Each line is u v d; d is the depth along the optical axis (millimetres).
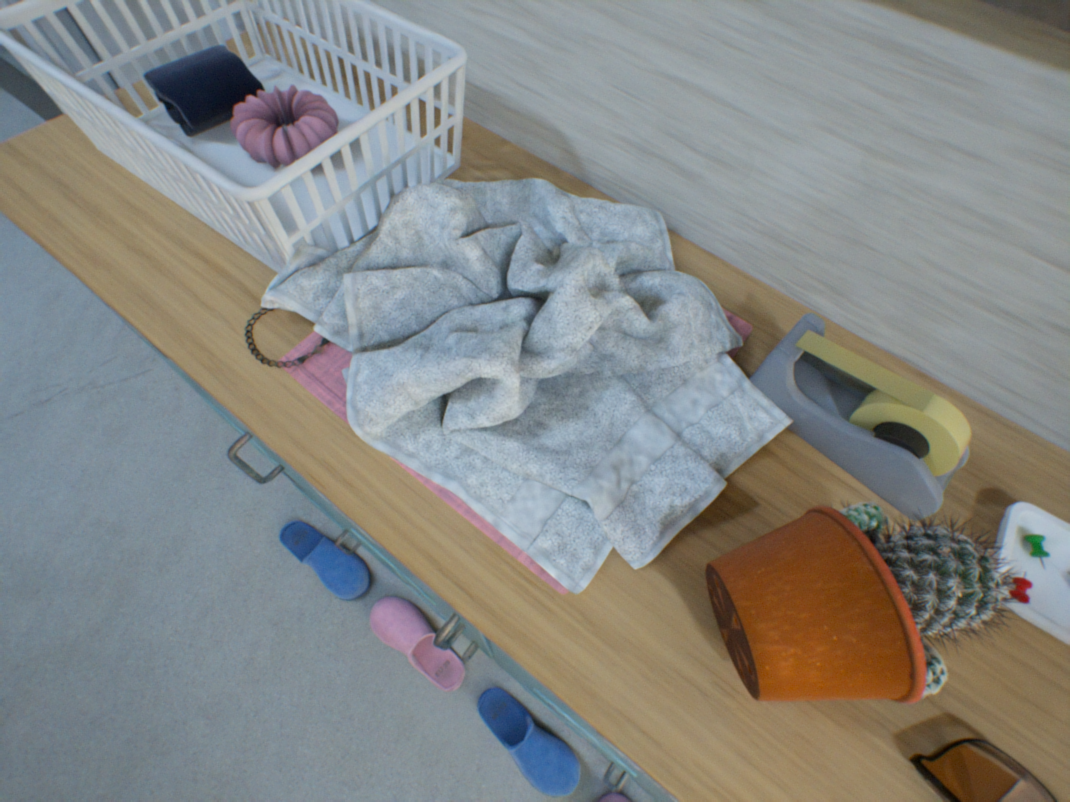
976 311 374
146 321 410
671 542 352
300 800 1037
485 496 353
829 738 302
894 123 326
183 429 1394
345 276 371
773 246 439
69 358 1475
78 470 1325
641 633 323
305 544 1257
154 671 1126
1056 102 278
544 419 366
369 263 386
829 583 256
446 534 345
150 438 1377
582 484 328
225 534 1272
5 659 1122
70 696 1097
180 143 505
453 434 361
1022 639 335
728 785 289
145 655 1140
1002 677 324
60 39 1332
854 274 411
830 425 364
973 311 375
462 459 364
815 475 381
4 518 1259
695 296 407
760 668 257
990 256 345
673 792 286
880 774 295
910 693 251
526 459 341
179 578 1218
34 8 418
